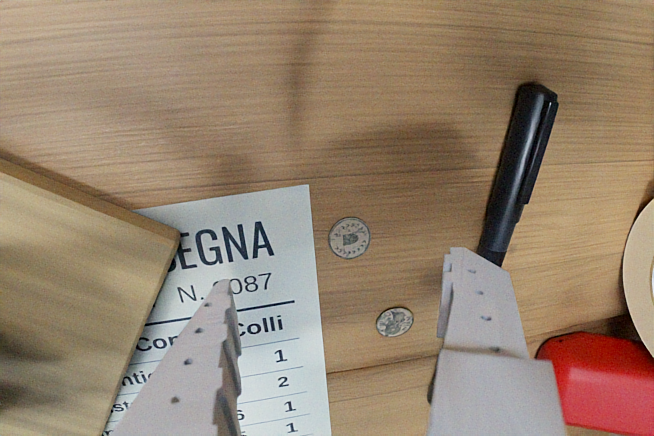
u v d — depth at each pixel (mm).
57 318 118
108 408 139
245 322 145
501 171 130
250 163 119
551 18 115
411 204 136
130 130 108
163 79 104
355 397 177
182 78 105
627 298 170
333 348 160
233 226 127
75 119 103
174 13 97
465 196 139
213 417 65
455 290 92
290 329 151
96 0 91
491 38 115
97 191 114
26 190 98
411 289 153
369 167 127
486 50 116
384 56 112
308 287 143
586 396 166
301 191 126
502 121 128
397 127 123
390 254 144
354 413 182
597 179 147
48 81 97
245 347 151
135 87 103
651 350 159
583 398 167
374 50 111
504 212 132
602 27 119
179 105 108
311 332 153
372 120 120
